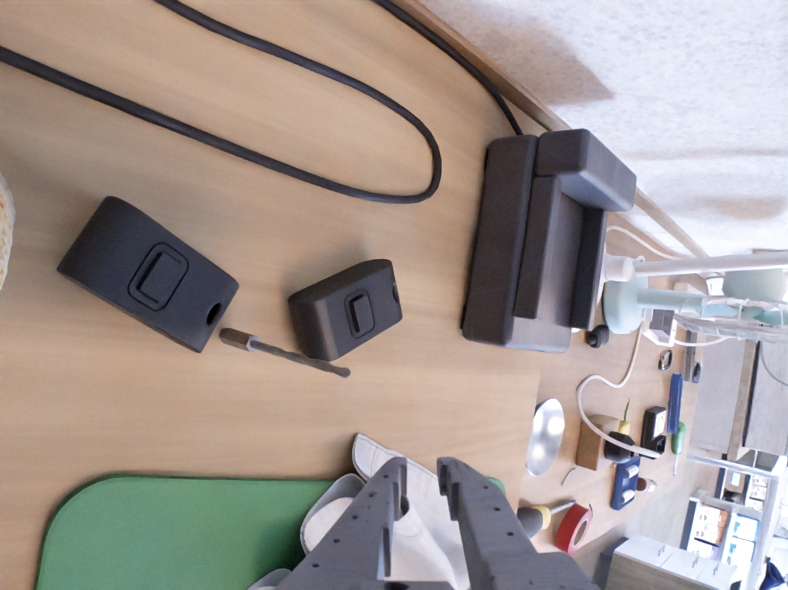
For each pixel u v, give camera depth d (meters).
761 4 0.216
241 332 0.217
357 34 0.263
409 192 0.302
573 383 0.610
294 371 0.255
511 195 0.330
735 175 0.445
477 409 0.375
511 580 0.092
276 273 0.243
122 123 0.186
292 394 0.256
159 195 0.199
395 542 0.278
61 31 0.166
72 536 0.180
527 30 0.287
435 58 0.308
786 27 0.226
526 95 0.365
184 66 0.200
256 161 0.225
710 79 0.295
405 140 0.296
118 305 0.172
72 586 0.181
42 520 0.176
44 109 0.166
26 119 0.162
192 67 0.203
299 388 0.258
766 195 0.478
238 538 0.234
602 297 0.649
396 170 0.293
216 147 0.211
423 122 0.305
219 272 0.198
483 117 0.348
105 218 0.169
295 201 0.246
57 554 0.176
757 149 0.379
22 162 0.163
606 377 0.687
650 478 0.912
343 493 0.279
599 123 0.398
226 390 0.229
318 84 0.249
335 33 0.252
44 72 0.160
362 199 0.277
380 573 0.116
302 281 0.254
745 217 0.568
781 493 3.373
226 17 0.210
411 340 0.316
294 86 0.239
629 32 0.267
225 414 0.230
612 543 3.270
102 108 0.180
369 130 0.275
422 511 0.328
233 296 0.208
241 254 0.228
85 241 0.166
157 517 0.205
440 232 0.326
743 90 0.298
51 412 0.177
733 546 4.621
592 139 0.304
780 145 0.361
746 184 0.461
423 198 0.304
